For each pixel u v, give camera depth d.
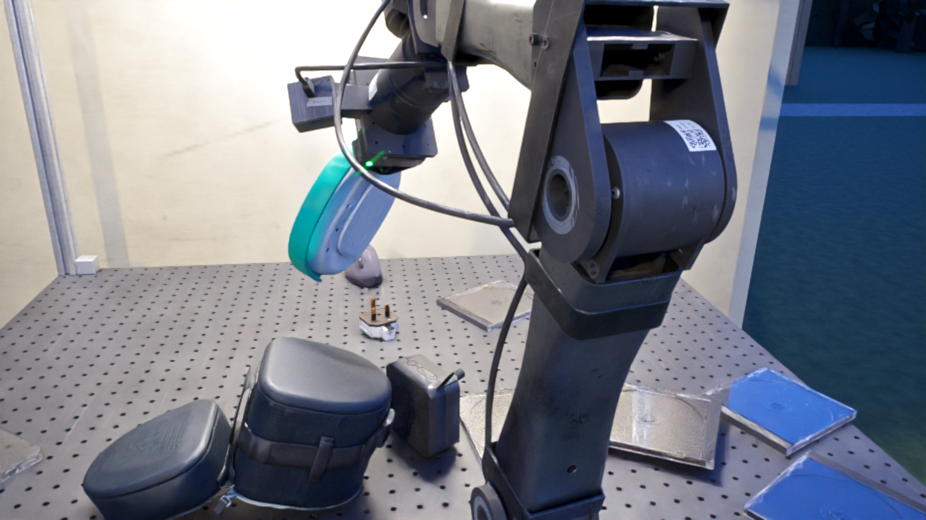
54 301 1.093
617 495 0.688
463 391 0.866
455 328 1.032
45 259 1.305
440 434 0.727
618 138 0.306
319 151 1.307
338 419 0.603
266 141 1.287
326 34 1.236
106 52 1.196
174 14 1.190
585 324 0.346
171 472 0.594
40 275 1.315
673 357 0.961
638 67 0.345
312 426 0.599
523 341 0.998
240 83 1.245
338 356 0.673
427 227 1.391
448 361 0.937
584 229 0.304
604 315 0.347
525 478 0.427
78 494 0.674
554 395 0.391
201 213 1.317
